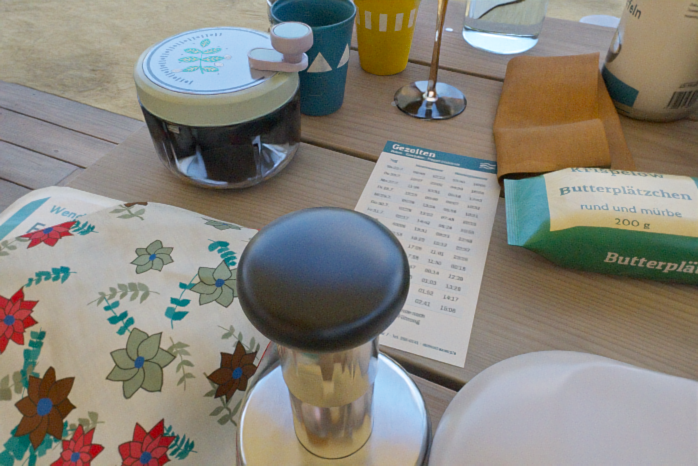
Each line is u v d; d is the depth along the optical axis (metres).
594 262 0.362
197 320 0.279
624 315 0.355
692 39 0.453
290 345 0.133
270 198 0.435
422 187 0.445
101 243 0.317
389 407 0.209
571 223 0.352
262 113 0.387
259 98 0.379
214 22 2.406
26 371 0.280
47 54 2.182
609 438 0.183
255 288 0.136
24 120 1.844
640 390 0.199
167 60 0.404
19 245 0.314
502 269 0.382
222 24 2.392
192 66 0.397
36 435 0.270
